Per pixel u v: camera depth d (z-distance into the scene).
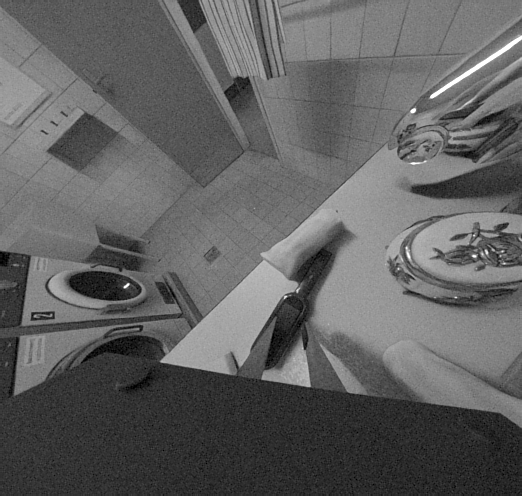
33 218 0.966
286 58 0.694
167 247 1.745
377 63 0.519
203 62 1.169
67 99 1.039
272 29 0.407
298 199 1.366
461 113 0.102
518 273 0.093
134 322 0.924
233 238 1.460
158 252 1.771
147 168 1.590
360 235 0.195
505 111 0.094
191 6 1.686
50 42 0.772
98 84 0.941
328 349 0.166
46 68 0.922
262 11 0.385
